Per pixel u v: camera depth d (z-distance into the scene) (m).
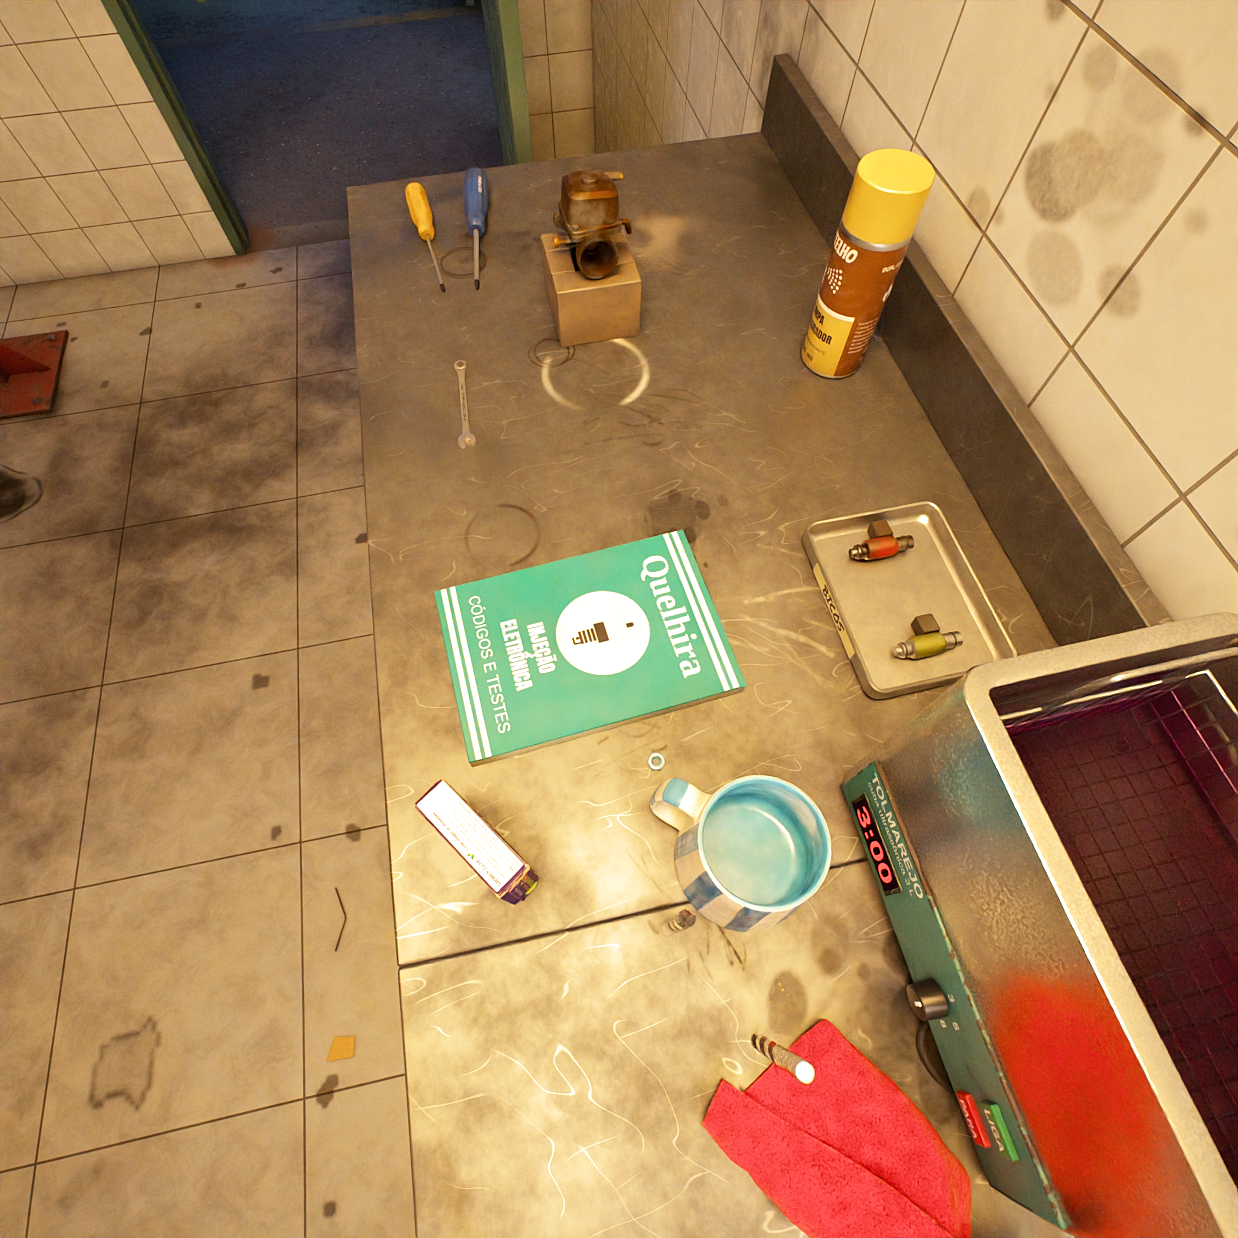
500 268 0.817
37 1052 1.212
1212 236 0.416
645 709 0.543
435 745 0.545
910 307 0.691
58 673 1.558
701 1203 0.409
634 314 0.733
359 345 0.759
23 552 1.715
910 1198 0.383
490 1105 0.433
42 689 1.540
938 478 0.663
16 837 1.388
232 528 1.742
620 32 1.629
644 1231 0.403
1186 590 0.475
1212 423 0.436
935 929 0.398
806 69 0.839
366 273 0.816
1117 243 0.478
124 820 1.402
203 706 1.517
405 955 0.474
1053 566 0.566
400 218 0.866
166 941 1.294
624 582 0.597
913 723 0.392
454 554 0.629
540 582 0.598
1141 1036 0.265
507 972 0.469
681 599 0.588
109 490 1.804
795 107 0.840
